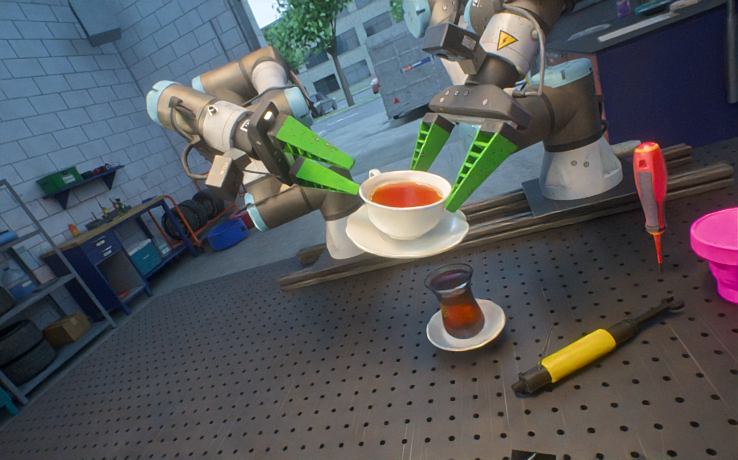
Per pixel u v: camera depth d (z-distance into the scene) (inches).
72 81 188.92
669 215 23.04
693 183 23.55
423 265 29.18
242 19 194.19
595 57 73.94
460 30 15.02
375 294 28.12
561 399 15.32
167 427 23.63
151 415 25.46
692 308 16.71
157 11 204.66
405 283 27.86
